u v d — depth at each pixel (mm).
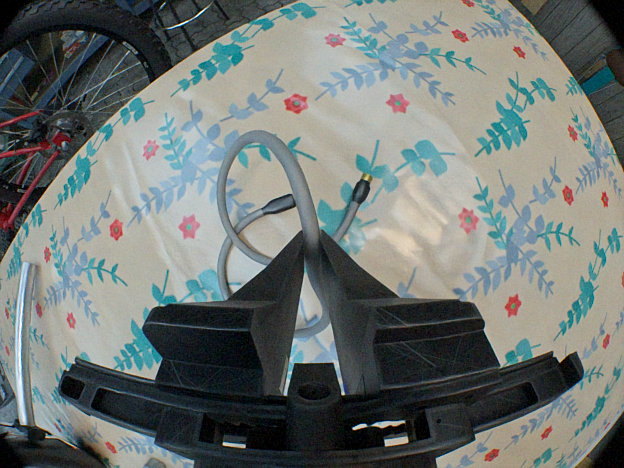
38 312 251
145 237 240
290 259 97
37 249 256
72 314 244
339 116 233
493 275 213
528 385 51
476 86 225
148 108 250
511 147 218
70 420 238
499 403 51
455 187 221
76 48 999
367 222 225
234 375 55
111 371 59
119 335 237
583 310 198
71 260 248
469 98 225
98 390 53
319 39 240
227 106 242
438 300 53
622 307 188
